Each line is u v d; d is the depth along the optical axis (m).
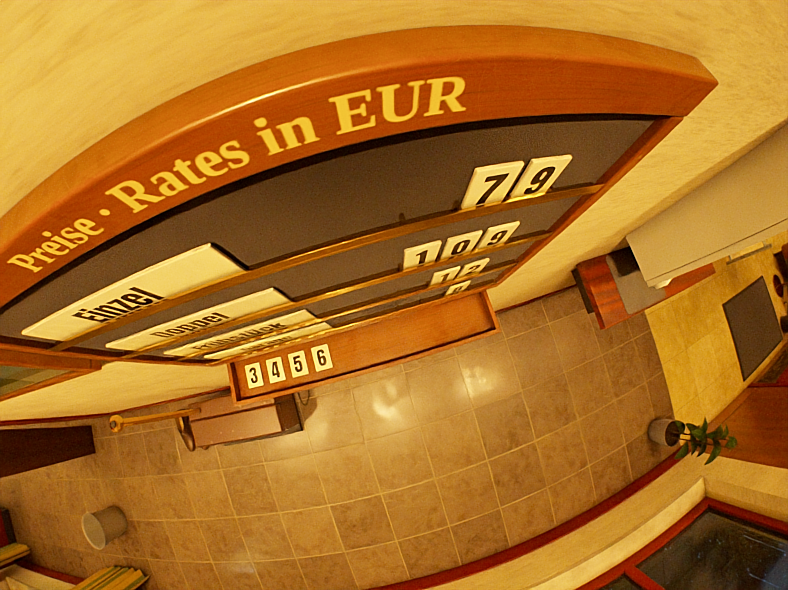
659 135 0.159
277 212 0.170
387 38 0.092
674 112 0.132
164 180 0.100
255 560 1.320
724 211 0.356
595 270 0.830
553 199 0.236
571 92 0.113
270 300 0.299
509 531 1.362
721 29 0.081
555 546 1.192
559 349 1.635
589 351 1.625
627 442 1.461
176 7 0.058
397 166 0.162
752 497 0.690
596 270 0.830
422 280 0.427
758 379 1.428
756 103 0.149
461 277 0.439
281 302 0.317
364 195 0.182
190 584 1.236
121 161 0.081
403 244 0.279
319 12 0.080
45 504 1.283
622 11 0.086
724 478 0.904
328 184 0.160
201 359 0.515
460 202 0.226
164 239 0.150
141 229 0.132
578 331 1.660
